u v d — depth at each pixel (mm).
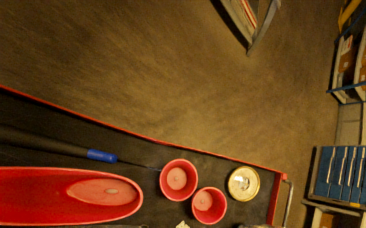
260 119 1459
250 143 1441
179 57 869
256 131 1459
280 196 1839
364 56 1798
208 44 963
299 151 1935
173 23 855
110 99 731
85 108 702
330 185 1814
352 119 2281
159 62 818
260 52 1251
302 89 1773
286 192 1897
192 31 906
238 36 1093
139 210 334
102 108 721
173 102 879
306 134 1973
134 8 782
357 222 2113
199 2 931
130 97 762
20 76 655
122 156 301
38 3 678
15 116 256
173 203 404
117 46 746
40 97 666
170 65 846
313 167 2072
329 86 2179
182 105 921
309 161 2104
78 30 705
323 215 2113
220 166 502
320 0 1716
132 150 309
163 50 828
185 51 886
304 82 1773
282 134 1696
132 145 307
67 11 700
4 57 648
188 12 897
